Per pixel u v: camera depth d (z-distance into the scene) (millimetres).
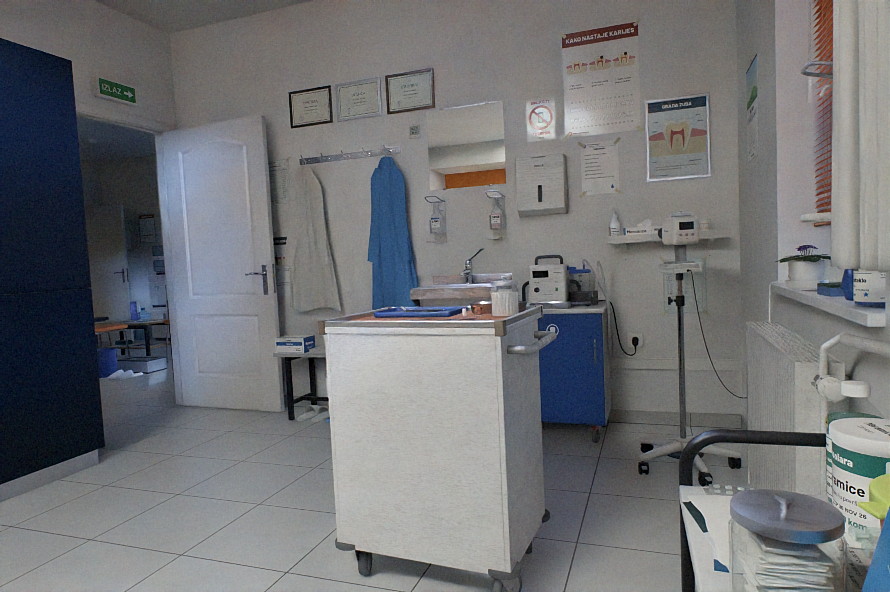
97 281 8926
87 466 3132
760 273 2590
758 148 2559
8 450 2695
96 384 3126
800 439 944
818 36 2081
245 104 4226
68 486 2880
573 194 3477
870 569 547
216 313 4259
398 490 1762
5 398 2688
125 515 2502
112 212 8694
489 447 1632
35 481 2869
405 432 1736
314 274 4026
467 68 3641
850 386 870
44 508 2621
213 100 4320
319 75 4001
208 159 4180
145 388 5215
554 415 3179
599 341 3066
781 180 2191
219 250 4207
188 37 4355
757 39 2519
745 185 2945
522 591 1793
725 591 690
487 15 3572
